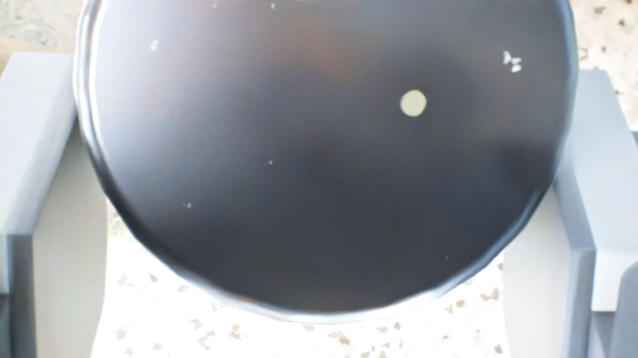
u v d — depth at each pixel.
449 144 0.120
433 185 0.120
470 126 0.120
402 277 0.121
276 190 0.119
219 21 0.117
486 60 0.119
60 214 0.125
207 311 0.411
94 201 0.144
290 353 0.414
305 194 0.120
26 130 0.129
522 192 0.121
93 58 0.117
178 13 0.117
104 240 0.152
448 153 0.120
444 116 0.119
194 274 0.120
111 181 0.119
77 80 0.118
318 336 0.414
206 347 0.413
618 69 0.410
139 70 0.118
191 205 0.119
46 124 0.130
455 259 0.121
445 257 0.121
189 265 0.120
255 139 0.119
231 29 0.118
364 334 0.415
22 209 0.116
